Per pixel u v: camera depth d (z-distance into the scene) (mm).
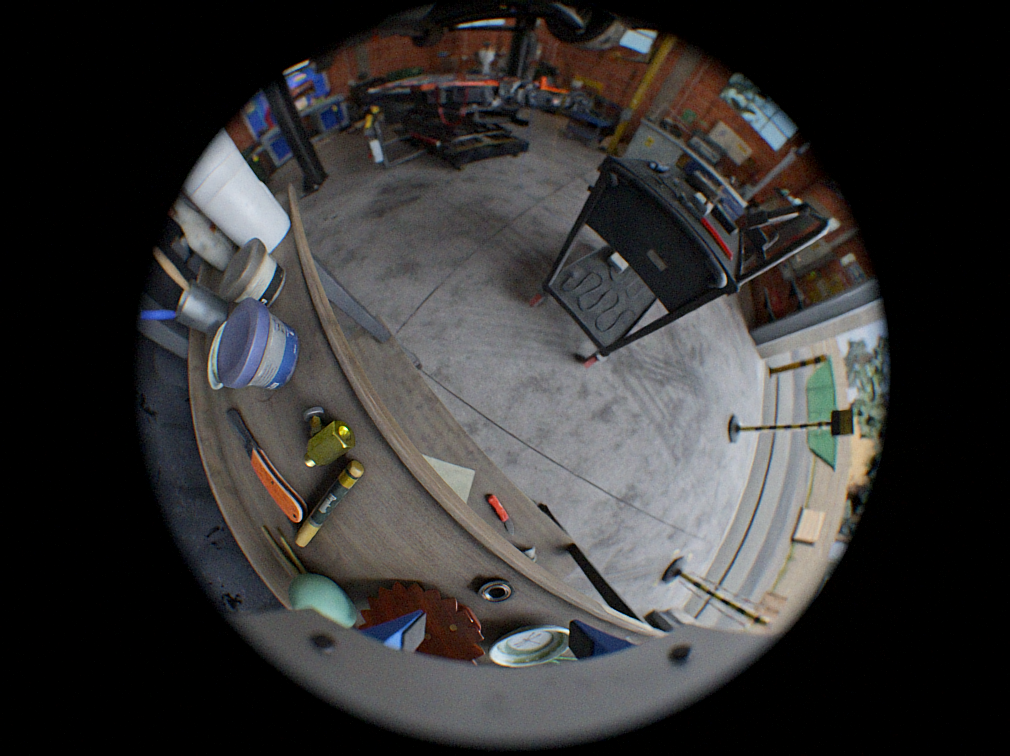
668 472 1086
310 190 1108
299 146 568
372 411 144
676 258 419
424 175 1302
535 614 128
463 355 1042
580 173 1622
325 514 113
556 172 1547
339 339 159
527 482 964
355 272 1038
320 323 156
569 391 1087
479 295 1119
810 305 673
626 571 907
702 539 1020
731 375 1386
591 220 553
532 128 1877
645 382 1176
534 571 139
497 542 145
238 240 95
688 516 1045
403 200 1206
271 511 104
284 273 152
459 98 493
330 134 1408
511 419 1015
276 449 123
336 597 80
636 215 424
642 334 699
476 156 1247
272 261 126
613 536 955
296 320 151
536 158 1580
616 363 1165
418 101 466
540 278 1200
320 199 1121
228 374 72
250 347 82
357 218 1122
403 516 138
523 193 1375
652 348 1237
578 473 1008
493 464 607
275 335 111
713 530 1051
